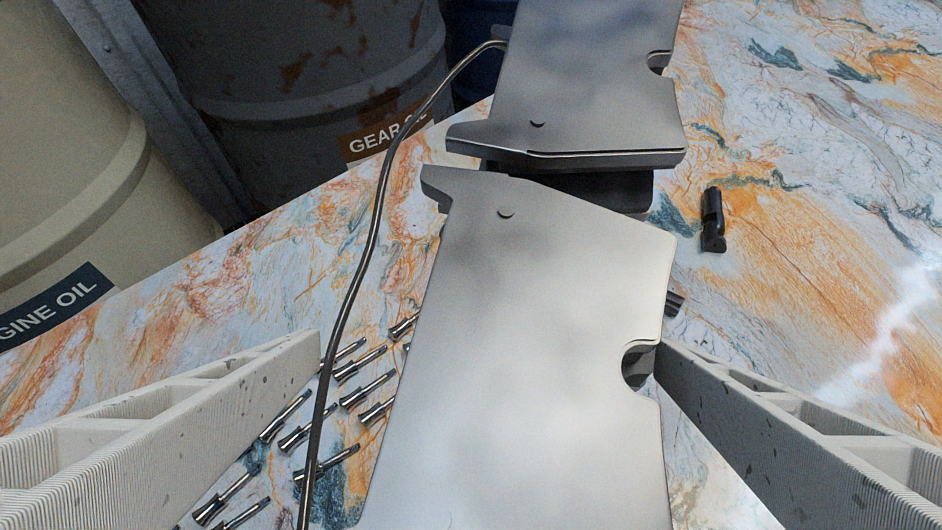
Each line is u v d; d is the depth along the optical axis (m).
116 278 0.799
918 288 0.480
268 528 0.380
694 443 0.399
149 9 0.769
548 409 0.090
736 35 0.849
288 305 0.527
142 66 1.214
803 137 0.649
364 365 0.471
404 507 0.081
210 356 0.491
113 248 0.783
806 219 0.552
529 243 0.108
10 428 0.454
